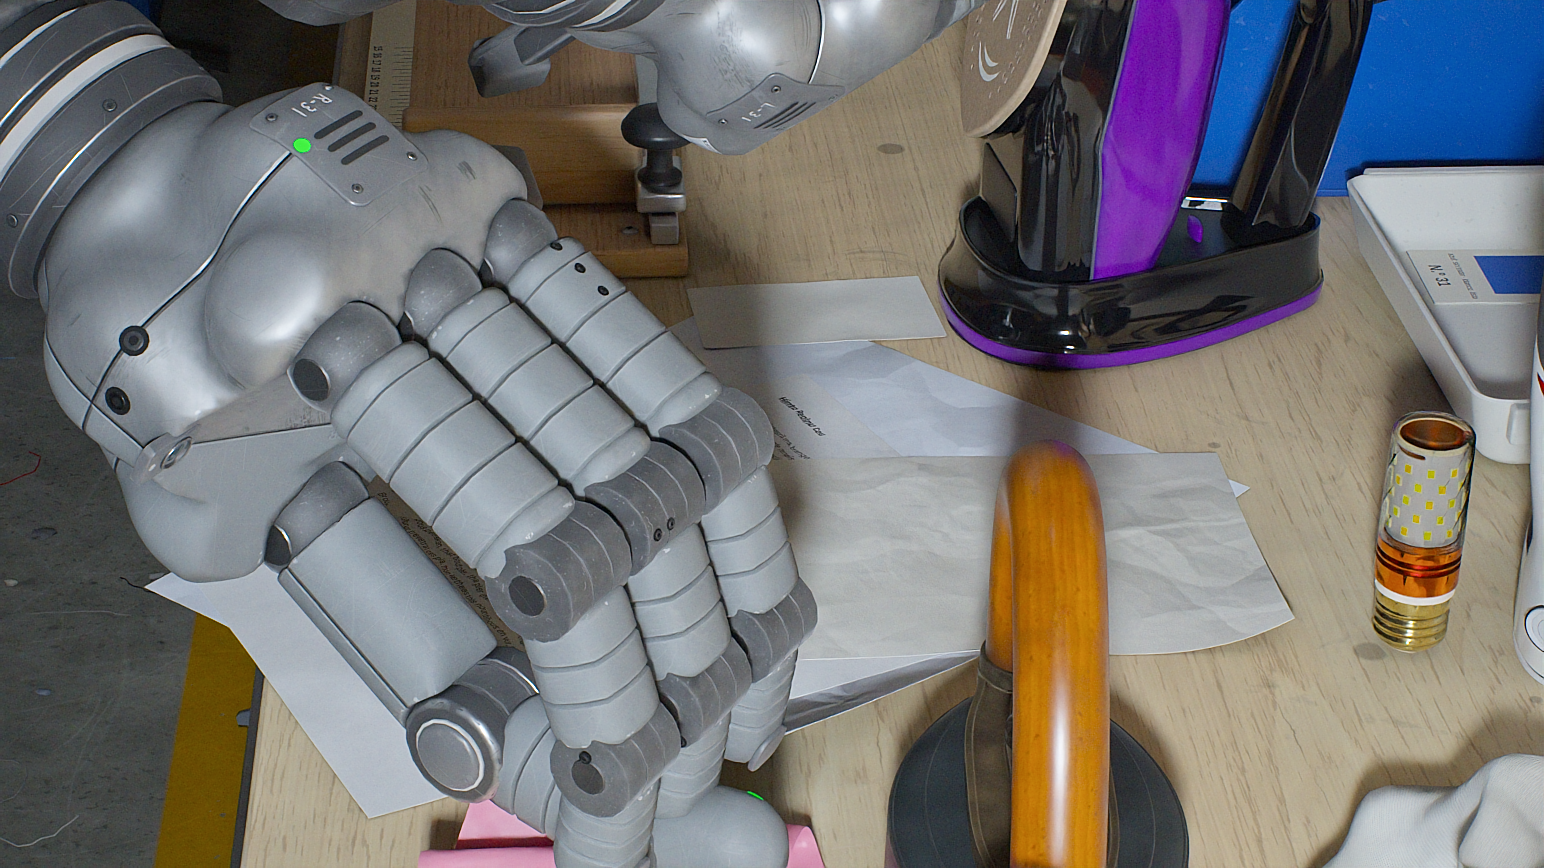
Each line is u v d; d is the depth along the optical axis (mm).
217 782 2610
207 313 817
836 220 1437
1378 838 973
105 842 2532
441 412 809
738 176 1480
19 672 2757
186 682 2747
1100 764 862
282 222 820
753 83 1028
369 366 810
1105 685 866
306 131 834
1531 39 1436
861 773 1037
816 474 1216
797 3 1028
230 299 810
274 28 4187
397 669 895
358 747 1045
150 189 854
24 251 869
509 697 900
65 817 2562
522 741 890
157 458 832
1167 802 948
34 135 859
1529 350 1318
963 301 1327
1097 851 863
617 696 816
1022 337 1301
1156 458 1233
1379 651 1110
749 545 867
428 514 811
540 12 990
